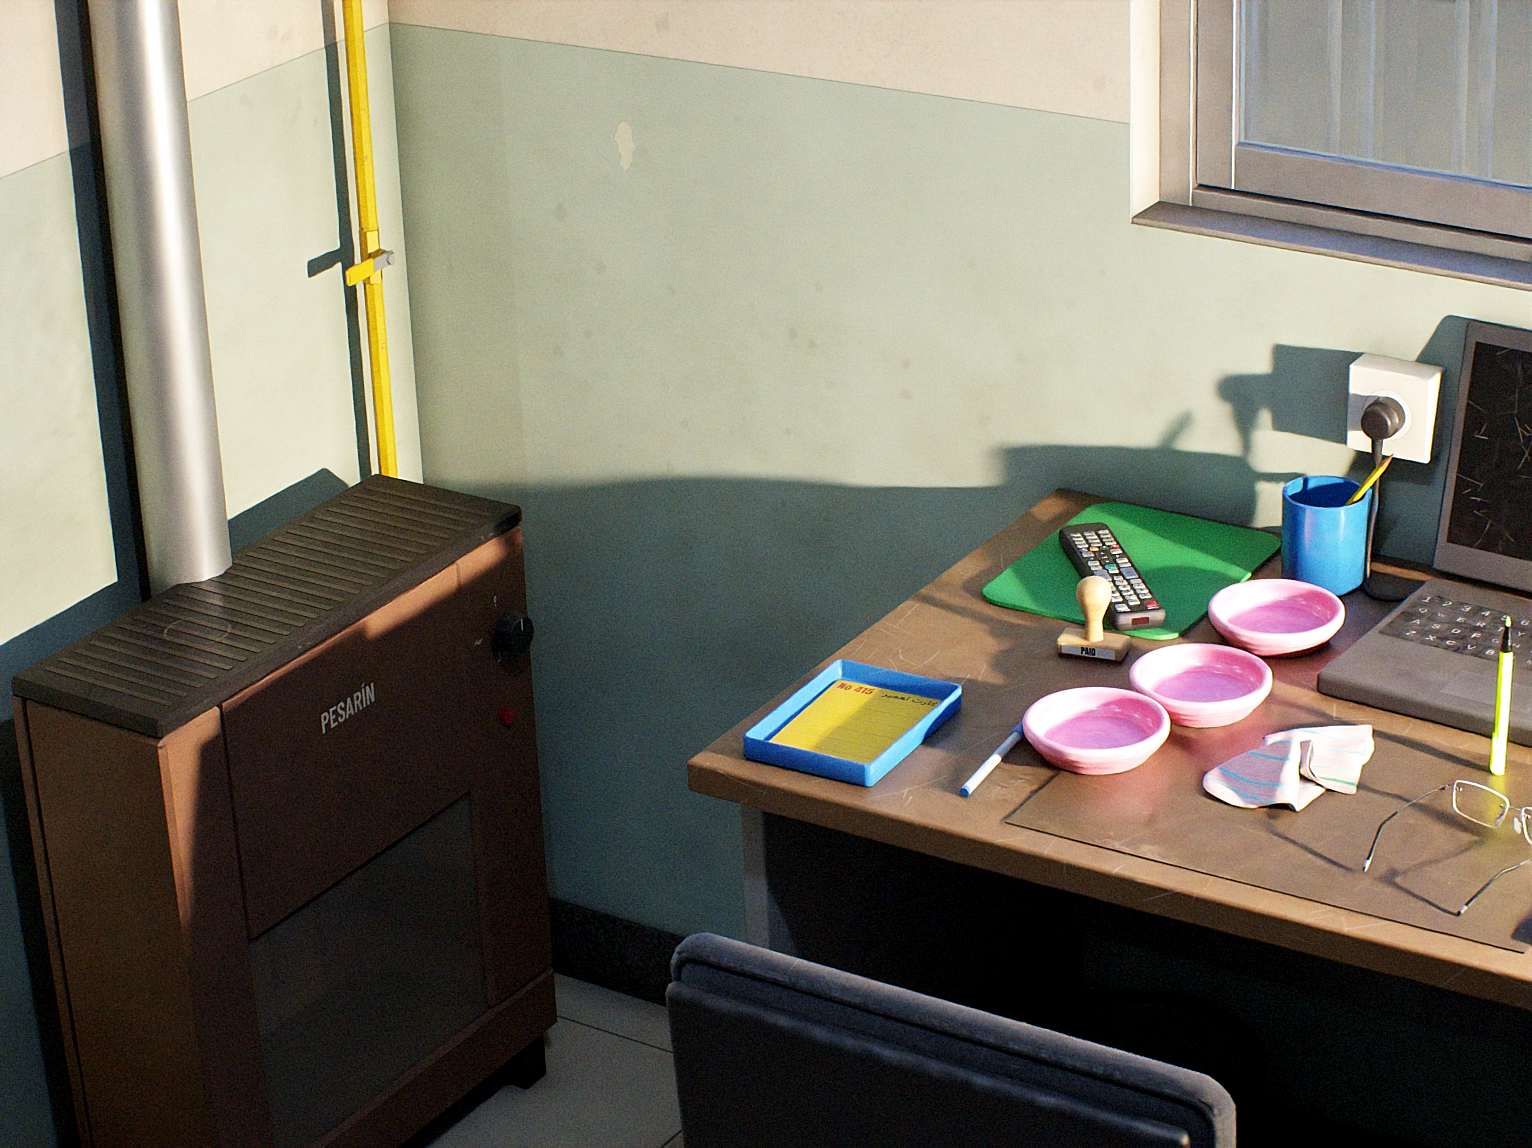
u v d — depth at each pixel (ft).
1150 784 9.208
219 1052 10.788
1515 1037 10.762
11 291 10.601
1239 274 10.473
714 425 11.838
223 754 10.524
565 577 12.484
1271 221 10.542
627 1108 12.345
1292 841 8.879
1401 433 10.216
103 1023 10.952
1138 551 10.605
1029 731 9.314
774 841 9.676
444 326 12.357
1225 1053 11.623
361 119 11.710
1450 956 8.309
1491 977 8.250
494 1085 12.516
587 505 12.296
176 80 10.551
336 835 11.115
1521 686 9.502
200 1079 10.775
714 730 12.361
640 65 11.438
